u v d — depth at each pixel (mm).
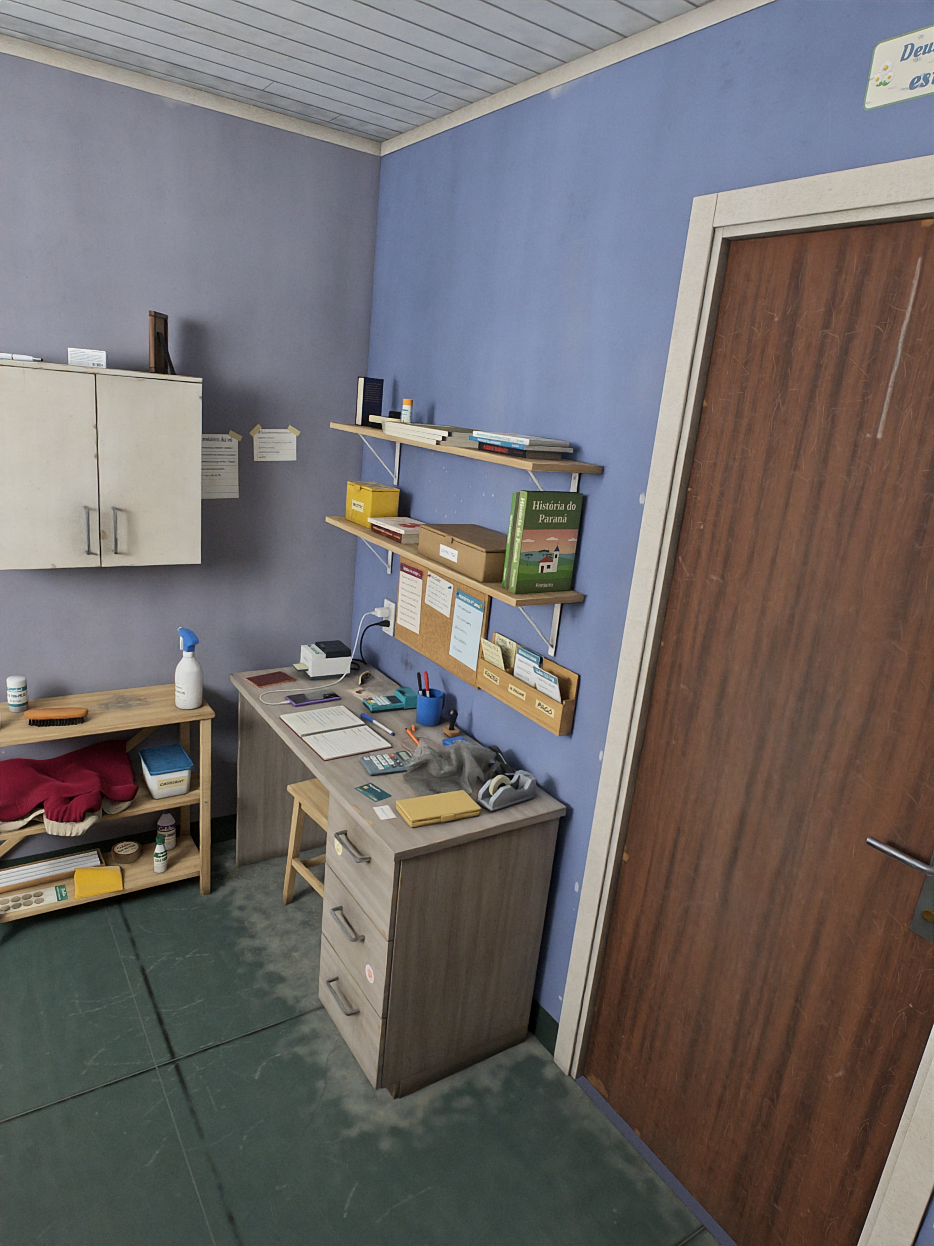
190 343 2431
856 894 1410
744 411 1531
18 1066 1956
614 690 1842
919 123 1198
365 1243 1634
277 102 2286
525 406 2054
